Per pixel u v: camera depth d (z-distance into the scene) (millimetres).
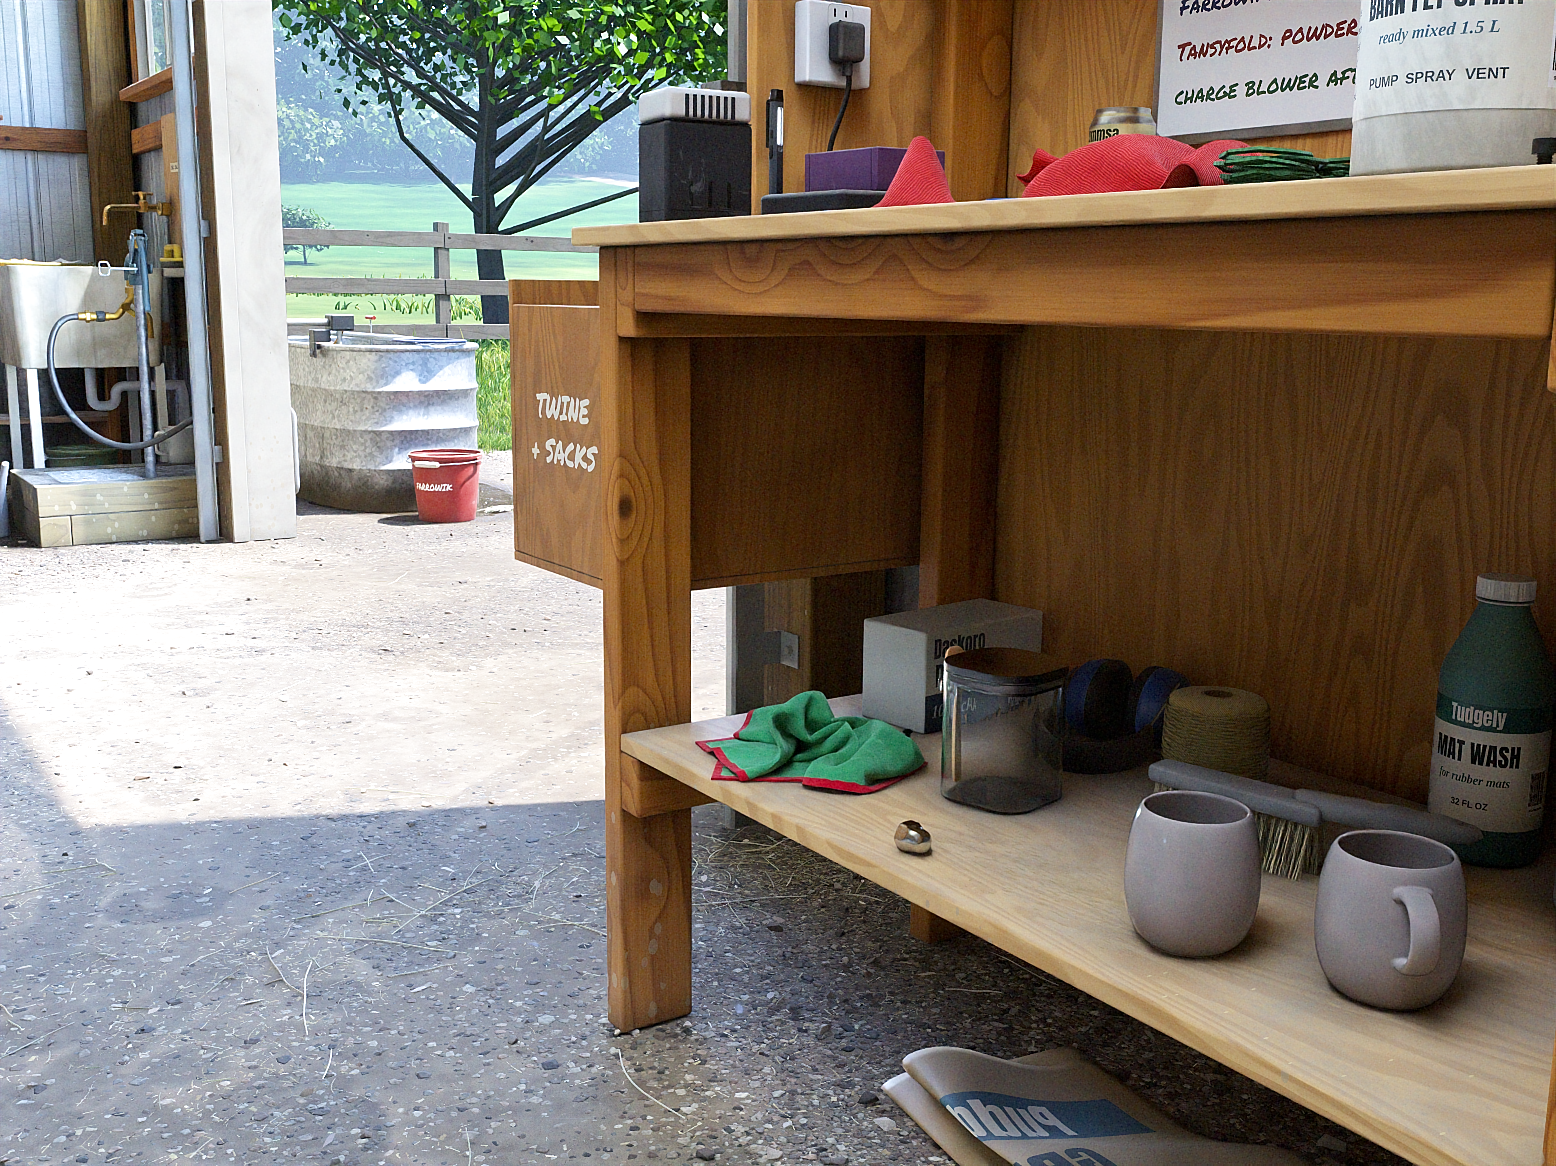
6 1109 1514
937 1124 1484
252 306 4809
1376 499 1430
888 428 1827
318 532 5120
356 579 4296
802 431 1758
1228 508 1574
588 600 4042
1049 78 1726
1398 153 829
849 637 2288
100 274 4757
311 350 5556
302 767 2606
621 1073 1599
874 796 1421
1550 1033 975
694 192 1457
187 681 3167
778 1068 1613
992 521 1864
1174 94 1574
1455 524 1366
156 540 4926
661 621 1622
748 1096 1556
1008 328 1780
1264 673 1556
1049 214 996
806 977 1828
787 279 1283
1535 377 1293
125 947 1888
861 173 1506
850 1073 1604
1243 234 895
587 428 1698
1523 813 1245
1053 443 1775
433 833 2297
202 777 2548
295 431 5149
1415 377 1385
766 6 1622
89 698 3028
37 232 6189
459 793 2480
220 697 3045
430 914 1998
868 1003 1763
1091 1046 1662
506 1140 1470
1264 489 1535
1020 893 1194
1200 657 1623
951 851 1283
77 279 5195
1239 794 1263
